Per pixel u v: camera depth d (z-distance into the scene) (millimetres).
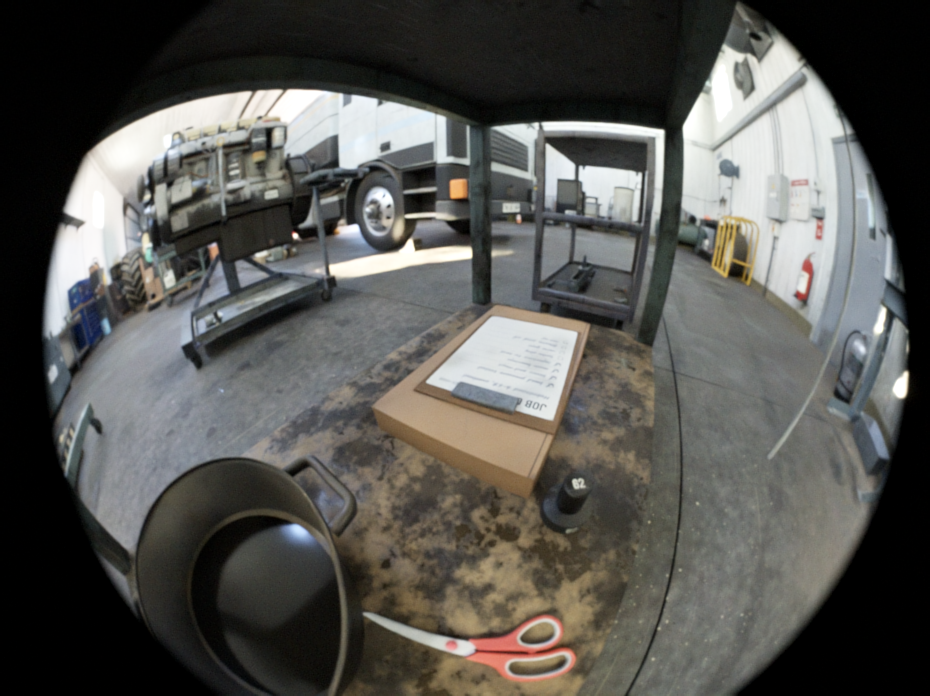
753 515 327
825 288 839
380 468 341
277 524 233
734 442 551
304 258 3639
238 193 917
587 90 373
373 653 125
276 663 69
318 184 1199
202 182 688
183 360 1003
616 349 613
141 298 2885
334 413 434
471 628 163
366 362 1016
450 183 2325
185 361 994
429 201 2854
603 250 3435
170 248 2070
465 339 556
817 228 824
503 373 450
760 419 595
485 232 753
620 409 432
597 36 174
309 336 1226
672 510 436
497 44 241
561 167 6268
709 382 828
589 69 281
